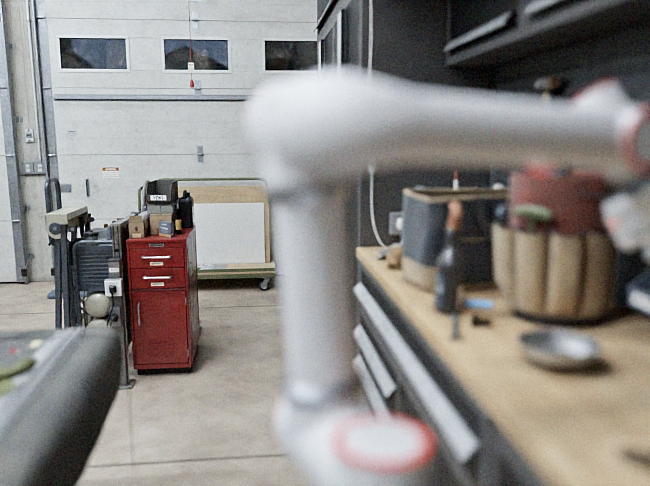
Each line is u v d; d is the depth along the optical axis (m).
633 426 0.891
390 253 1.960
